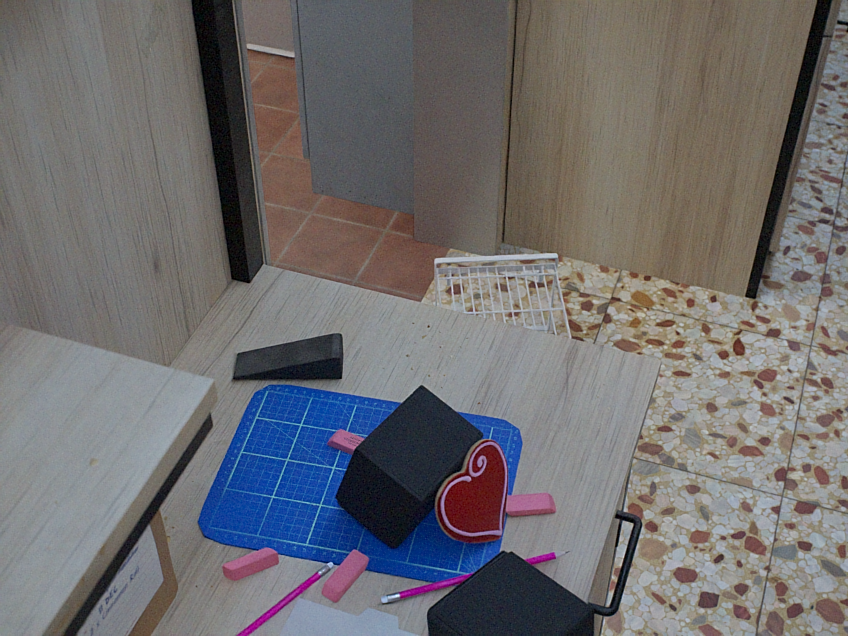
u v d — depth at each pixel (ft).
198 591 3.787
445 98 8.679
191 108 4.201
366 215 9.917
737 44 7.863
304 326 4.657
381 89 9.198
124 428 2.213
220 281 4.767
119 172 3.846
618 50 8.185
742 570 7.393
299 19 9.034
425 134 8.952
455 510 3.728
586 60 8.319
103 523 2.057
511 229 9.533
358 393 4.401
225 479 4.097
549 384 4.432
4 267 3.382
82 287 3.799
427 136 8.957
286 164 10.429
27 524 2.056
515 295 9.208
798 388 8.500
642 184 8.831
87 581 2.005
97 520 2.062
